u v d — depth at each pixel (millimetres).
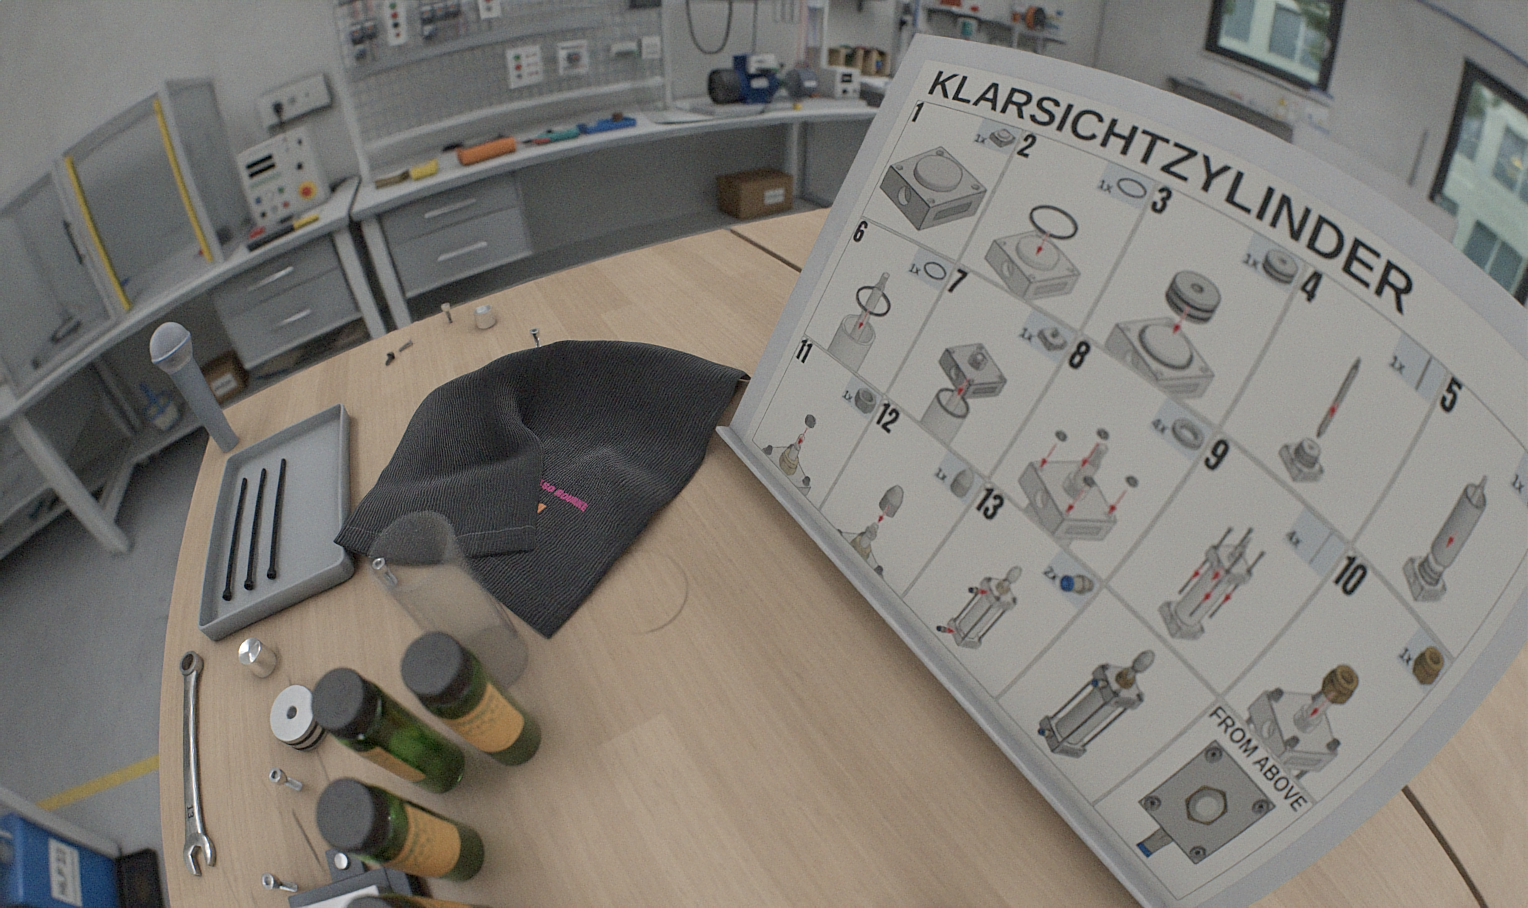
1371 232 111
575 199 2423
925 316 290
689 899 201
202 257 1222
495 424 393
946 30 2788
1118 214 204
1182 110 170
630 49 1722
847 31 2511
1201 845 157
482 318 553
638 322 559
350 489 386
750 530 363
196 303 1556
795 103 1975
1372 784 99
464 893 191
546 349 424
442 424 396
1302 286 141
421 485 383
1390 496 114
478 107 1882
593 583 325
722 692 281
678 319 562
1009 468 254
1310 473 144
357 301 1483
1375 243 111
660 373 432
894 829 224
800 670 291
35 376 748
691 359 440
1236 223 161
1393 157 1674
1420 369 101
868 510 321
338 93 1487
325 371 520
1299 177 134
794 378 367
